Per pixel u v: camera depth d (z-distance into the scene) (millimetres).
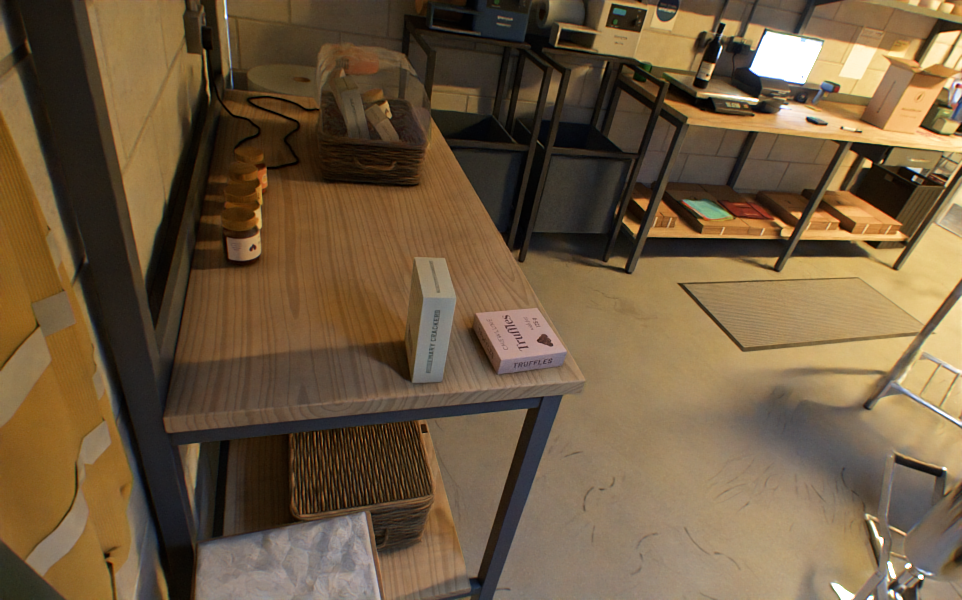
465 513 1775
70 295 438
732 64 3460
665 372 2556
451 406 955
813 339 3030
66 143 547
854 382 2790
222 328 927
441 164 1651
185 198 1321
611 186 3010
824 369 2830
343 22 2675
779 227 3496
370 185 1451
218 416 794
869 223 3813
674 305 3044
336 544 901
